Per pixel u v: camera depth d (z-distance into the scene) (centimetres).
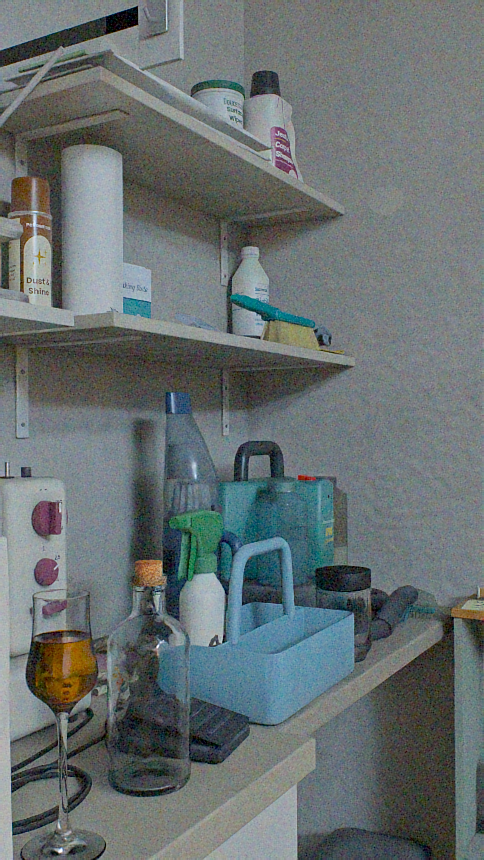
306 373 182.9
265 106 169.4
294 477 184.2
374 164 175.6
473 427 165.0
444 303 168.1
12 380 127.9
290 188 158.9
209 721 86.4
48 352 134.8
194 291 172.0
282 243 186.0
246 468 158.4
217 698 102.2
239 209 173.6
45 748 85.9
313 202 168.8
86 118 121.8
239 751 86.3
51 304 122.2
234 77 187.4
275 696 99.3
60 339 122.1
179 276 167.4
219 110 163.4
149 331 114.5
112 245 128.8
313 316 182.2
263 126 168.8
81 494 141.2
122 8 152.6
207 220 176.7
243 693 100.6
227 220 180.8
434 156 169.3
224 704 101.8
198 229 173.7
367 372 176.0
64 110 119.5
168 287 164.0
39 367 133.0
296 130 184.5
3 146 126.9
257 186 157.5
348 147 178.5
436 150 169.1
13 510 91.3
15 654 91.5
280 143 169.7
